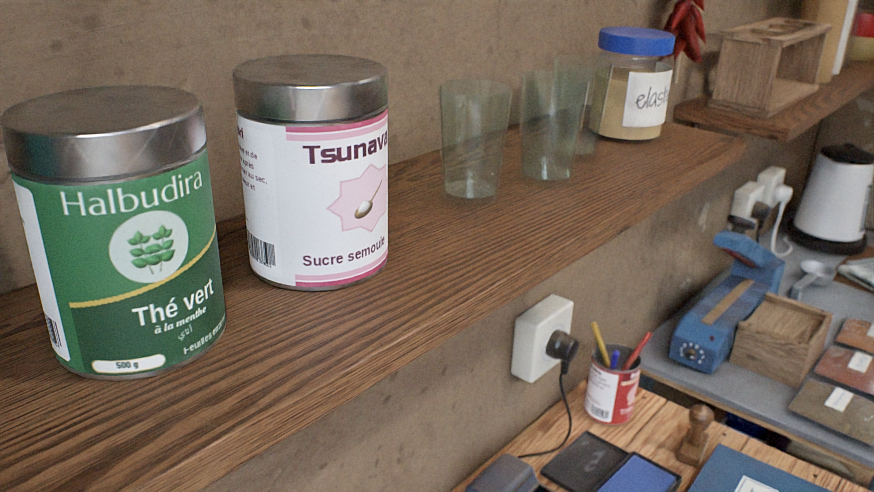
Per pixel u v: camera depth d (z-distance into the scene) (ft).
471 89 2.223
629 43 2.153
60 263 1.000
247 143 1.273
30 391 1.054
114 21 1.330
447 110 2.166
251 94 1.218
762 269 4.320
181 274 1.068
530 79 2.454
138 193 0.977
